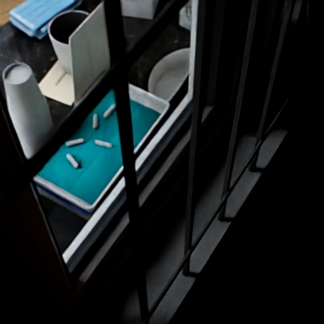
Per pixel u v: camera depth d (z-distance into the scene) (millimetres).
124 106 489
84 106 414
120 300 1104
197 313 1381
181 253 1156
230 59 1162
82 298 1043
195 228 1186
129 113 505
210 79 1156
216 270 1312
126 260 1115
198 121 706
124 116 500
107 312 1092
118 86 469
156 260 1149
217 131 1281
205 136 1244
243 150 1292
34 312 824
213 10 1002
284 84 1449
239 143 1303
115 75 435
